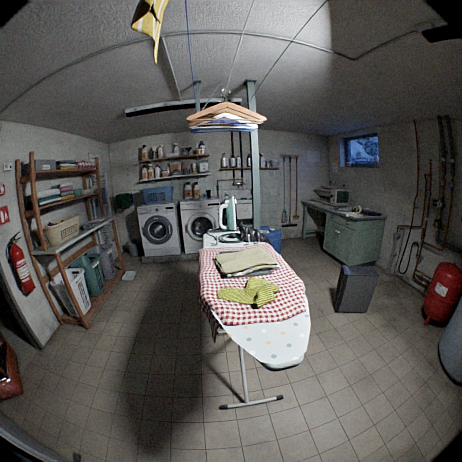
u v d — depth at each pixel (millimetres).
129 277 2536
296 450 500
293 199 3627
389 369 829
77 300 1480
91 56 548
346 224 2342
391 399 582
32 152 924
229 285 754
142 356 1256
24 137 938
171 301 2024
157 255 3003
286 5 367
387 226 2162
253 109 1376
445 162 954
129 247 3213
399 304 1476
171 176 2998
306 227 3838
